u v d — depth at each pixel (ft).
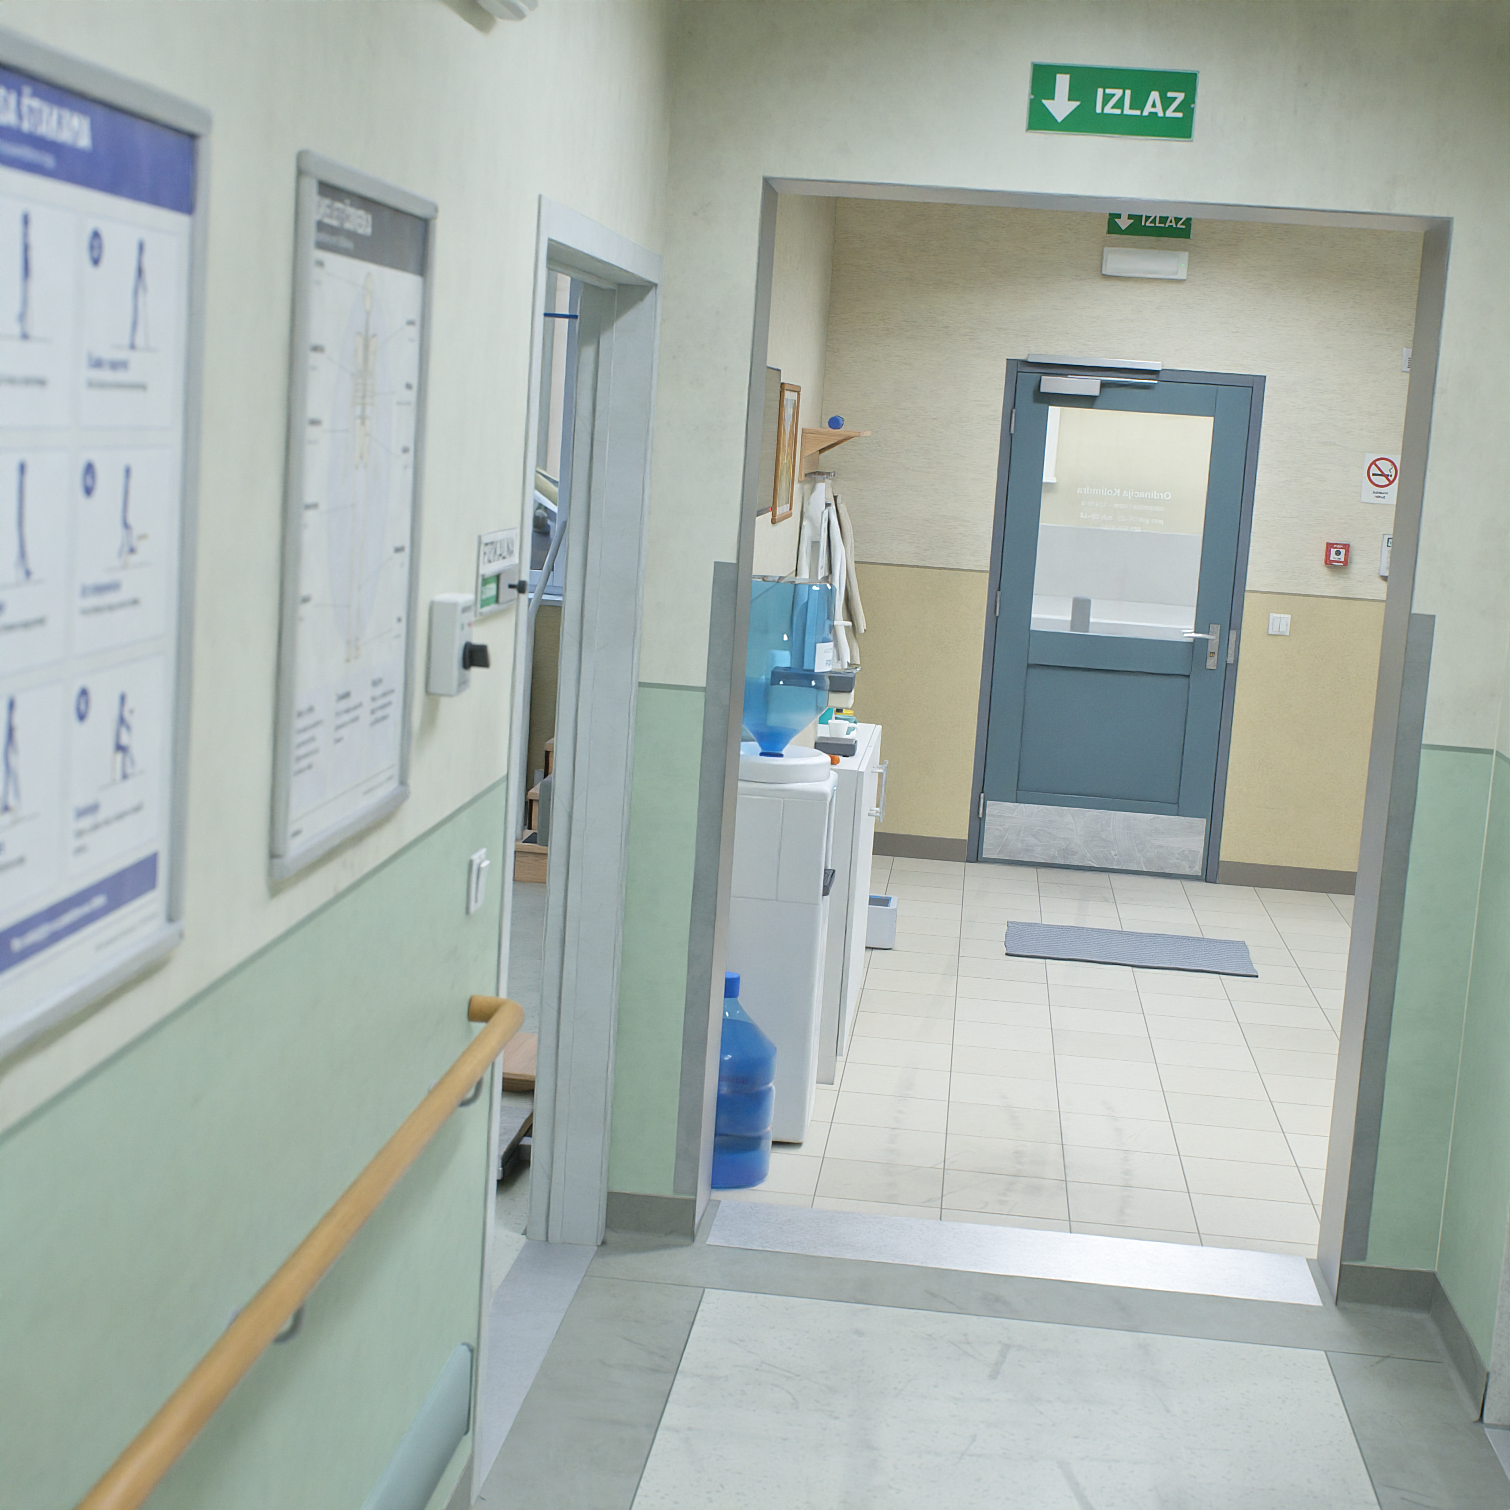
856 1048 22.793
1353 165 15.731
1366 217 15.950
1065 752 32.566
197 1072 7.564
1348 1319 16.551
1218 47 15.718
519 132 11.290
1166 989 26.106
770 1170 18.951
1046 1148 20.027
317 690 8.525
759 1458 13.722
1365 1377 15.533
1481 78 15.577
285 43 7.612
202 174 6.796
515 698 12.215
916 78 15.941
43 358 5.843
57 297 5.898
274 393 7.798
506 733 12.165
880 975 25.851
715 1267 16.727
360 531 8.934
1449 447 15.909
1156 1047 23.593
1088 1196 18.842
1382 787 16.559
